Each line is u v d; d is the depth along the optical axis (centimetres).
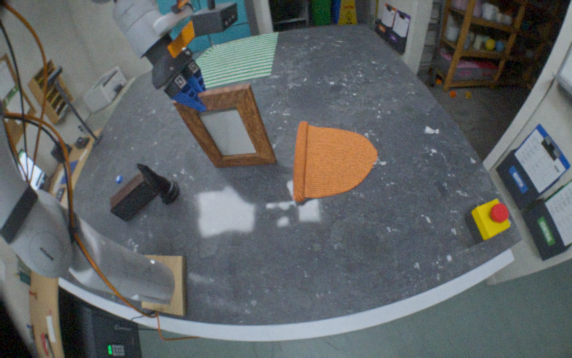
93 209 37.1
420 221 39.6
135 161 49.9
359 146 51.3
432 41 202.5
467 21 147.2
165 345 65.0
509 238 34.8
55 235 6.8
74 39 69.3
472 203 41.2
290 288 32.0
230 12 23.0
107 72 112.7
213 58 90.5
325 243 37.5
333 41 94.4
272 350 77.5
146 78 89.4
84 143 73.0
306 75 73.8
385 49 88.7
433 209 41.1
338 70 75.6
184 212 40.5
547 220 52.8
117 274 15.9
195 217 39.9
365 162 48.3
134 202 37.4
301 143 49.9
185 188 44.5
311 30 106.3
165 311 24.5
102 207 38.2
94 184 43.1
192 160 50.1
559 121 48.6
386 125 56.8
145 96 75.4
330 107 61.8
